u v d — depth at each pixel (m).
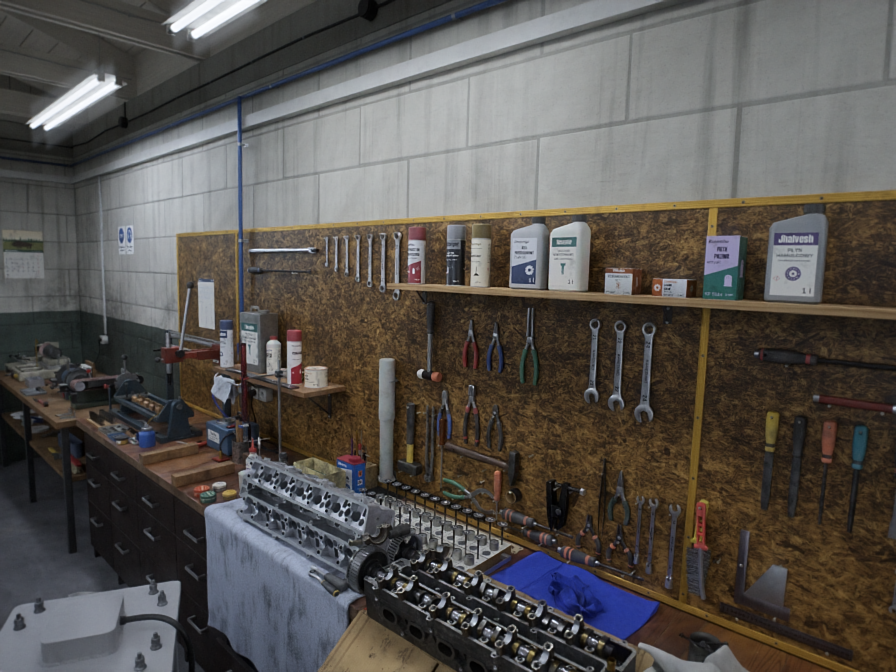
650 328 1.558
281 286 2.809
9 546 3.486
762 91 1.349
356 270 2.403
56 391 4.092
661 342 1.540
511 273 1.732
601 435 1.681
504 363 1.907
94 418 3.192
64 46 4.094
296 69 2.641
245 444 2.610
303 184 2.661
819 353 1.290
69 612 1.417
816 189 1.289
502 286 1.891
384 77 2.180
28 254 4.919
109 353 4.754
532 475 1.860
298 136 2.664
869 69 1.205
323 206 2.567
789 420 1.341
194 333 3.529
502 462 1.917
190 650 1.454
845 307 1.127
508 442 1.918
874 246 1.206
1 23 3.972
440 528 1.923
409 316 2.203
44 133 4.919
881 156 1.202
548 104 1.749
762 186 1.365
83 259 5.085
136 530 2.789
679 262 1.492
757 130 1.363
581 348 1.707
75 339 5.261
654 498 1.582
